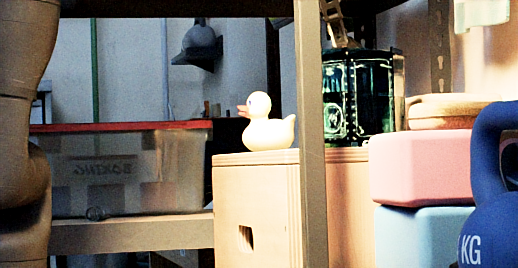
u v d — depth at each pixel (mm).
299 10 1334
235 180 1672
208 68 4544
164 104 4799
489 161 1050
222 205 1779
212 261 2424
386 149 1255
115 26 4838
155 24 4882
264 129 1731
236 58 4291
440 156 1203
